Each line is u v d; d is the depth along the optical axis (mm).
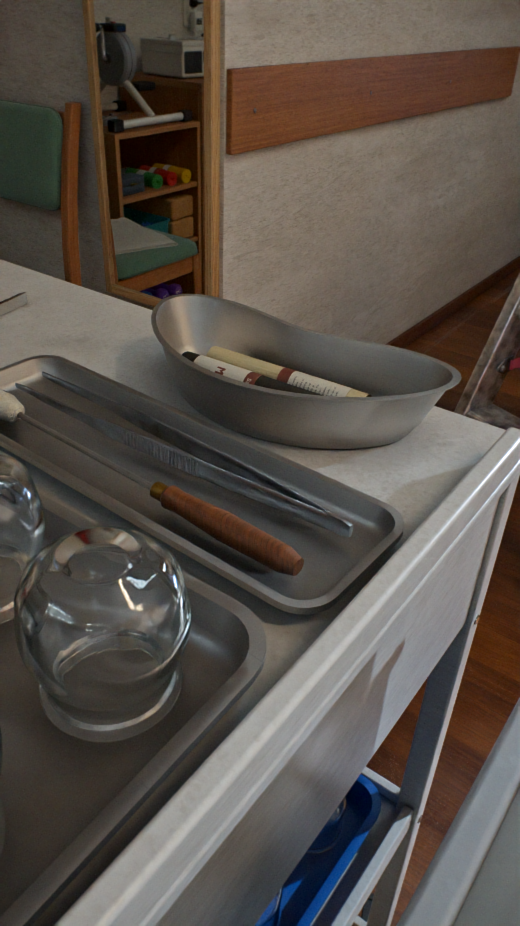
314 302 2030
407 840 682
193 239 1629
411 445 443
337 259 2050
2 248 2110
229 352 495
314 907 574
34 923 211
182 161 1553
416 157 2223
